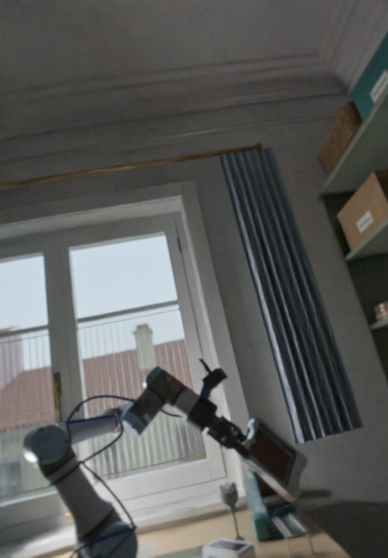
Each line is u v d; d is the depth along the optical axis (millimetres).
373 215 1437
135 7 1514
